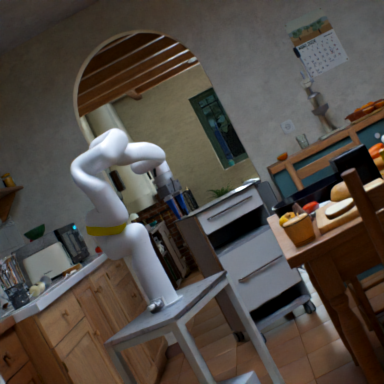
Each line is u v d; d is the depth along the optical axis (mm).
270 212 4275
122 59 7417
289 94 4646
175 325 2119
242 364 3785
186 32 4667
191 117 10103
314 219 2205
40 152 4766
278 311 4068
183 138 10125
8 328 2635
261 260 4014
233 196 4017
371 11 4583
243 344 4192
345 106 4627
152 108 10131
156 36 6692
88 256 4781
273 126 4663
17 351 2664
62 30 4717
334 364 3053
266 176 4681
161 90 10110
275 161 4673
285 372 3291
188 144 10124
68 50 4721
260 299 3977
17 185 4788
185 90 10089
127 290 4424
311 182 4182
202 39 4663
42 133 4759
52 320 2875
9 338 2654
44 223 4789
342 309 1828
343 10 4595
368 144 4150
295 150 4661
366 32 4593
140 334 2182
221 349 4333
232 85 4666
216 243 4352
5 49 4667
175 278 7666
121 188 8460
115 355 2243
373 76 4605
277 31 4630
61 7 4423
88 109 8875
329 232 1829
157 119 10134
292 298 4209
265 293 3992
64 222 4779
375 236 1437
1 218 4570
